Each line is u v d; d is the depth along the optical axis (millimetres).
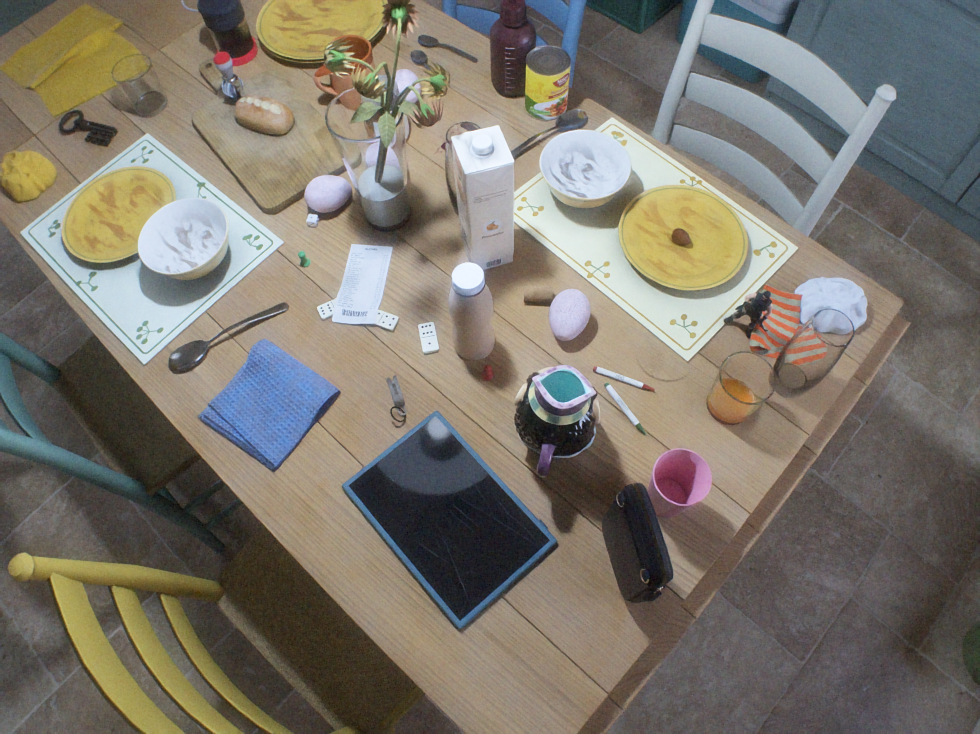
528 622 834
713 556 864
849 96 1063
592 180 1107
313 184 1065
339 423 952
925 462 1695
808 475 1688
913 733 1417
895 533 1619
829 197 1181
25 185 1119
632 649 817
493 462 924
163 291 1047
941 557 1588
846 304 968
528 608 841
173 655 1522
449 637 827
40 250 1088
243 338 1013
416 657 817
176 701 788
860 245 1992
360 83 711
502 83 1186
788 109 2171
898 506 1647
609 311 1023
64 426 1776
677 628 856
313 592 1160
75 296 1052
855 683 1471
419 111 792
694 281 1018
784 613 1545
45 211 1131
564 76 1117
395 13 767
